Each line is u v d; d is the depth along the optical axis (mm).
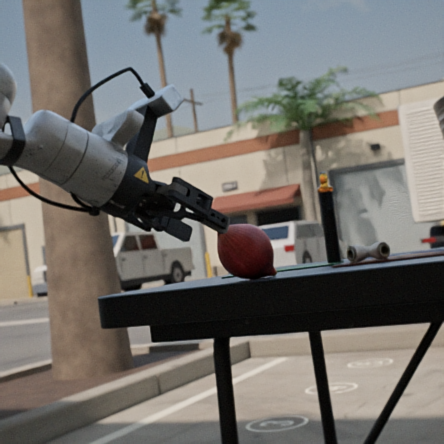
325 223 1215
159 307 1000
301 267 1180
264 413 3666
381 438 2930
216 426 3513
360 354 5171
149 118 905
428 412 3253
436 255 966
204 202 874
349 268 938
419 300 844
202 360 5057
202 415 3803
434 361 4511
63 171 815
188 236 976
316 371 1418
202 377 5027
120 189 843
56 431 3702
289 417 3508
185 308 982
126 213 865
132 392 4306
